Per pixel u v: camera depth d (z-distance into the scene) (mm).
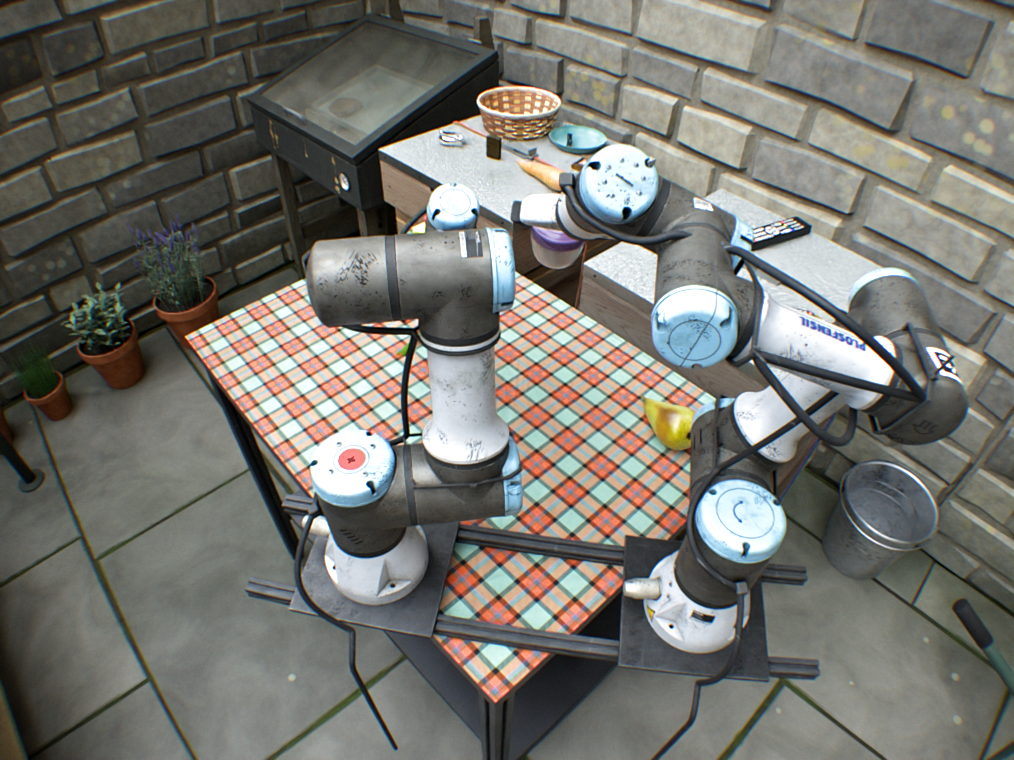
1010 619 1527
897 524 1668
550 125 1591
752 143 1567
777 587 1636
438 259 510
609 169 488
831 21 1248
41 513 1710
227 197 2280
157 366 2196
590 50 1780
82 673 1376
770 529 581
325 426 966
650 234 522
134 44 1732
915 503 1603
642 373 1070
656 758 769
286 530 1569
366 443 647
